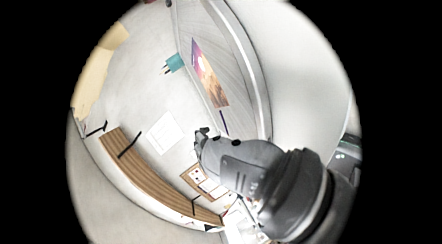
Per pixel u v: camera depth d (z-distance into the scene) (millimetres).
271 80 65
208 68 133
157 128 503
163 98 438
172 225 1110
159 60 301
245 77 75
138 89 331
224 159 63
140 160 496
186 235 1206
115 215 306
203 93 295
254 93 80
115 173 455
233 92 119
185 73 412
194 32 67
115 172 452
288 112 68
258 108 89
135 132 443
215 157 70
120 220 336
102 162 328
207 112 582
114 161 246
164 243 692
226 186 72
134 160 430
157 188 546
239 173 55
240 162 54
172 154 629
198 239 1382
